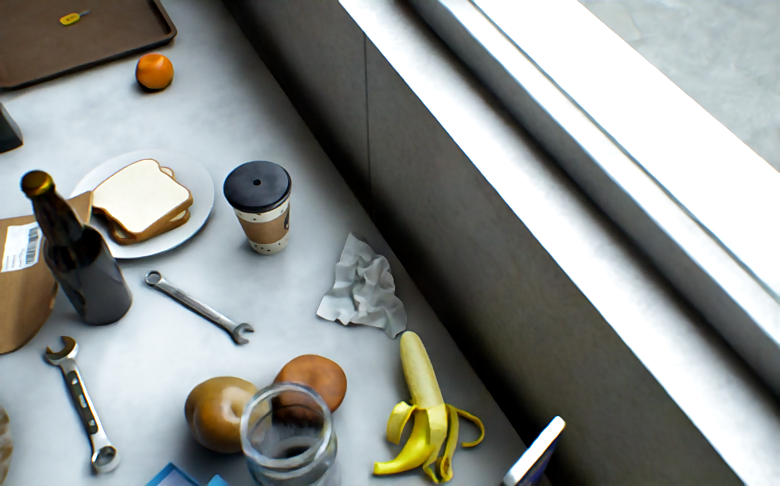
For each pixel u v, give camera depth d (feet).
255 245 3.109
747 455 1.767
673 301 2.028
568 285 2.108
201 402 2.506
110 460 2.558
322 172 3.447
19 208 3.314
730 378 1.888
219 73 3.870
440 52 2.677
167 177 3.283
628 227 2.129
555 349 2.348
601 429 2.282
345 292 3.020
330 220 3.271
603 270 2.091
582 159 2.201
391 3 2.855
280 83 4.213
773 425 1.812
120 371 2.824
